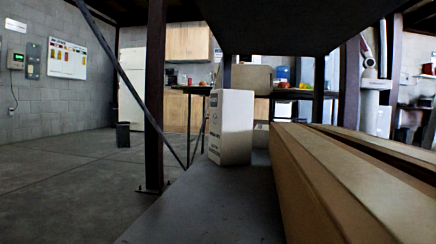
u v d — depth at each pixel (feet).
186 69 15.041
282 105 12.987
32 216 2.991
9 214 2.892
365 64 5.890
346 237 0.222
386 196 0.314
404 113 12.357
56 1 9.729
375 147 0.781
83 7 0.437
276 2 1.289
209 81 14.864
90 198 3.979
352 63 3.720
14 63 7.611
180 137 12.175
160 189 4.477
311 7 1.304
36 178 4.630
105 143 9.554
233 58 14.454
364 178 0.411
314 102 2.800
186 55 13.844
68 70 11.327
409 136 10.458
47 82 9.966
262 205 0.892
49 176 4.877
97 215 3.375
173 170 6.186
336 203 0.310
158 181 4.598
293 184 0.594
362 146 0.862
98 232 2.894
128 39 15.547
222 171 1.358
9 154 6.406
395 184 0.365
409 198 0.297
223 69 2.951
